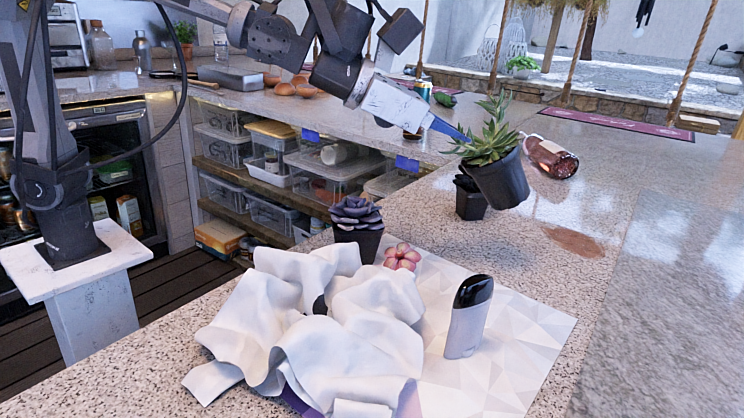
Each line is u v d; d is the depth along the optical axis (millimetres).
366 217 674
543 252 778
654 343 571
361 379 430
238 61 2851
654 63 6777
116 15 2462
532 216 917
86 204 616
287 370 411
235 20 485
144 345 509
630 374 517
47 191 554
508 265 729
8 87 509
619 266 748
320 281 537
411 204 932
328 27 491
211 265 2255
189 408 436
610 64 6445
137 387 455
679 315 631
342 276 585
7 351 1638
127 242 675
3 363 1584
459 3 5690
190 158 2158
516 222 885
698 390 501
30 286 561
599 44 8211
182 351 505
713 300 672
